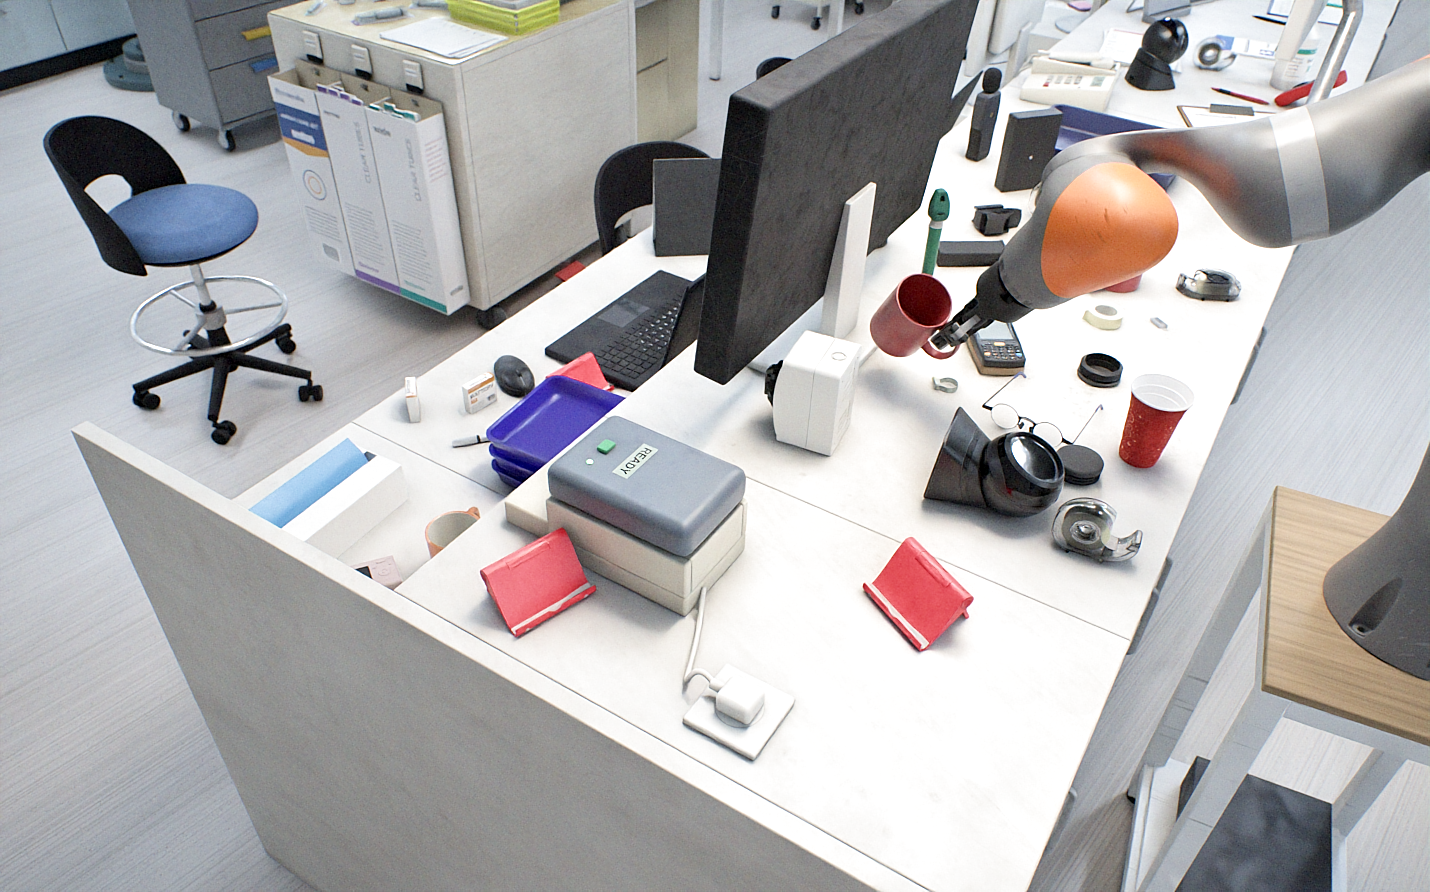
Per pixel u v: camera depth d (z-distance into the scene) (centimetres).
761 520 127.4
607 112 351.6
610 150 361.0
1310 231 104.8
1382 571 139.2
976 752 102.7
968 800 98.6
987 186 203.7
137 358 328.4
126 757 218.2
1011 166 198.4
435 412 182.2
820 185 128.7
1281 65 249.9
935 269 177.3
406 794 142.1
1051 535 127.3
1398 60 604.4
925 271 170.8
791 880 98.4
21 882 196.7
